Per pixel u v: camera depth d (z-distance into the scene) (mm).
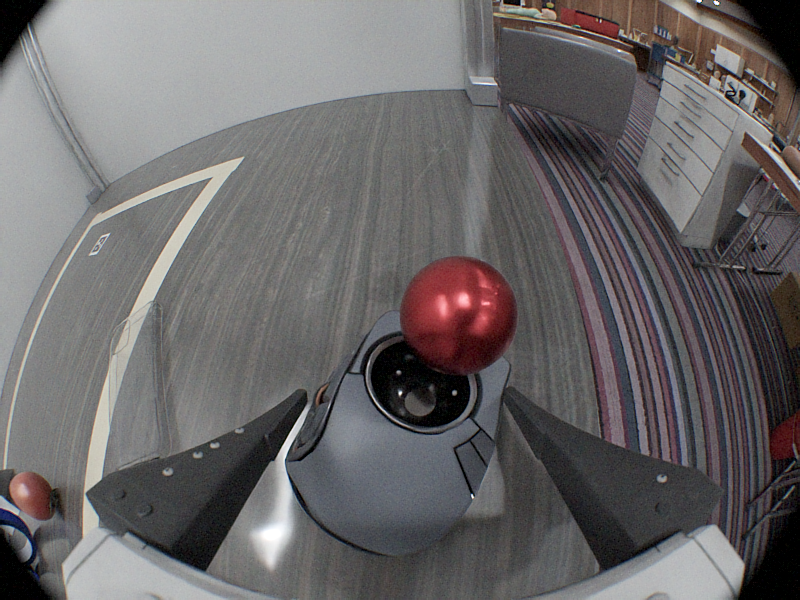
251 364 178
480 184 247
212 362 182
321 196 265
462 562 102
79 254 349
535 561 95
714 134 536
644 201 1183
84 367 195
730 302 770
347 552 111
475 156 274
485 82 326
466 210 229
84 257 332
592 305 916
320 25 313
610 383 756
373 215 239
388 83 403
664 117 829
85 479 125
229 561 105
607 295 926
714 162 593
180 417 161
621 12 2741
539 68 1036
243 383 171
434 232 220
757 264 819
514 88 1220
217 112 436
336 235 232
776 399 429
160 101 386
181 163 420
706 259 923
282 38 327
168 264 253
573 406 138
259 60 357
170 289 231
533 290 182
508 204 229
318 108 420
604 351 818
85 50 199
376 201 249
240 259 235
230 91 401
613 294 924
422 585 97
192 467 60
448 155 279
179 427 156
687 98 612
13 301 263
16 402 174
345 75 393
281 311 198
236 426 155
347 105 405
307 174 293
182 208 313
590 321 885
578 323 164
